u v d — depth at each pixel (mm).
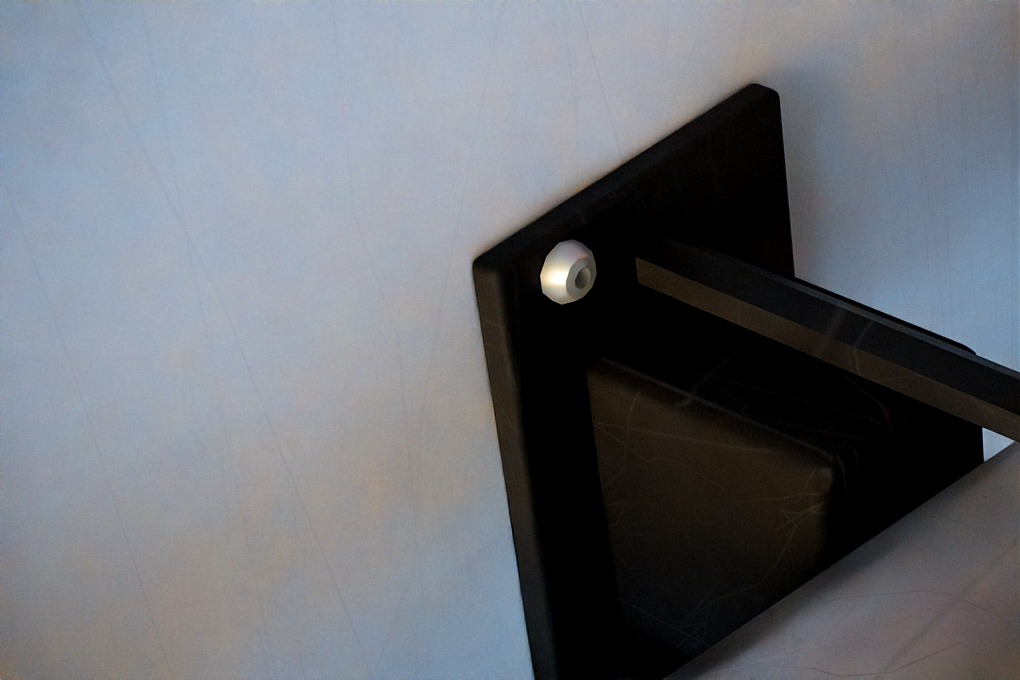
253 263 258
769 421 274
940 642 255
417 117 267
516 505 291
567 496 293
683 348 286
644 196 287
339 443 273
